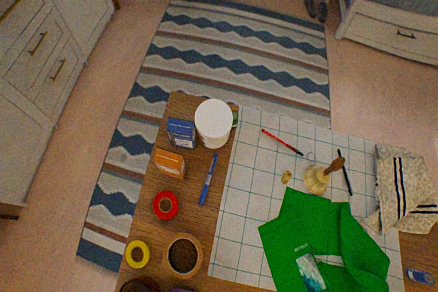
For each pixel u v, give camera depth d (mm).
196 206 613
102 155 1450
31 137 1255
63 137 1494
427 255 556
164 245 573
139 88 1643
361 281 493
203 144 669
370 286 483
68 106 1591
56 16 1252
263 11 1981
